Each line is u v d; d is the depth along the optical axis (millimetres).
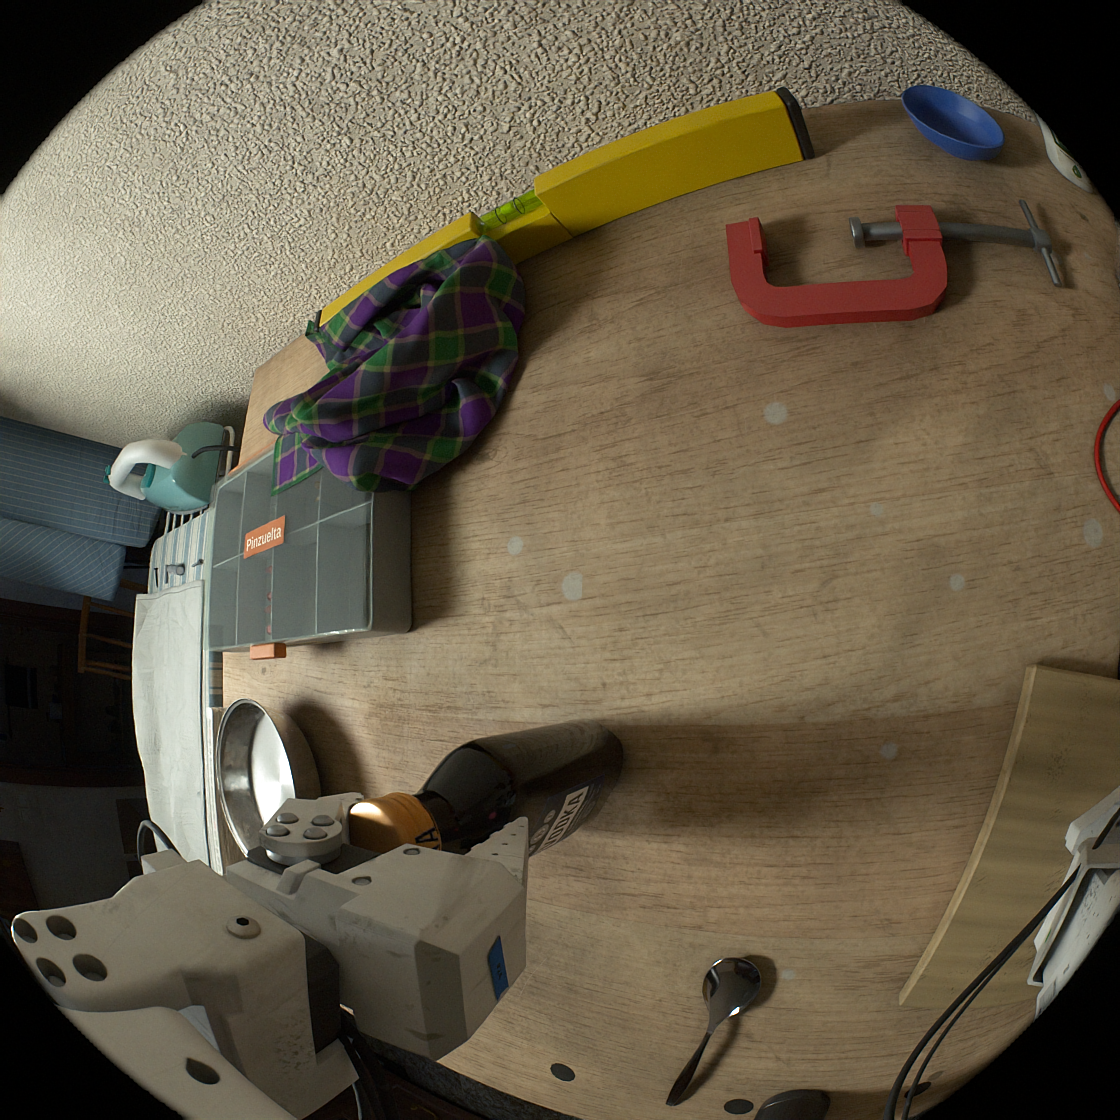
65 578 685
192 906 62
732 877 220
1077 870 85
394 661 355
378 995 79
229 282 424
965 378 191
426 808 164
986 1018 117
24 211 189
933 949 149
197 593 603
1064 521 159
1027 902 128
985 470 184
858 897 186
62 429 630
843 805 200
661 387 277
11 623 1706
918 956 160
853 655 209
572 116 289
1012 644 170
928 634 192
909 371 207
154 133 213
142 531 812
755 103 209
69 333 412
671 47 221
